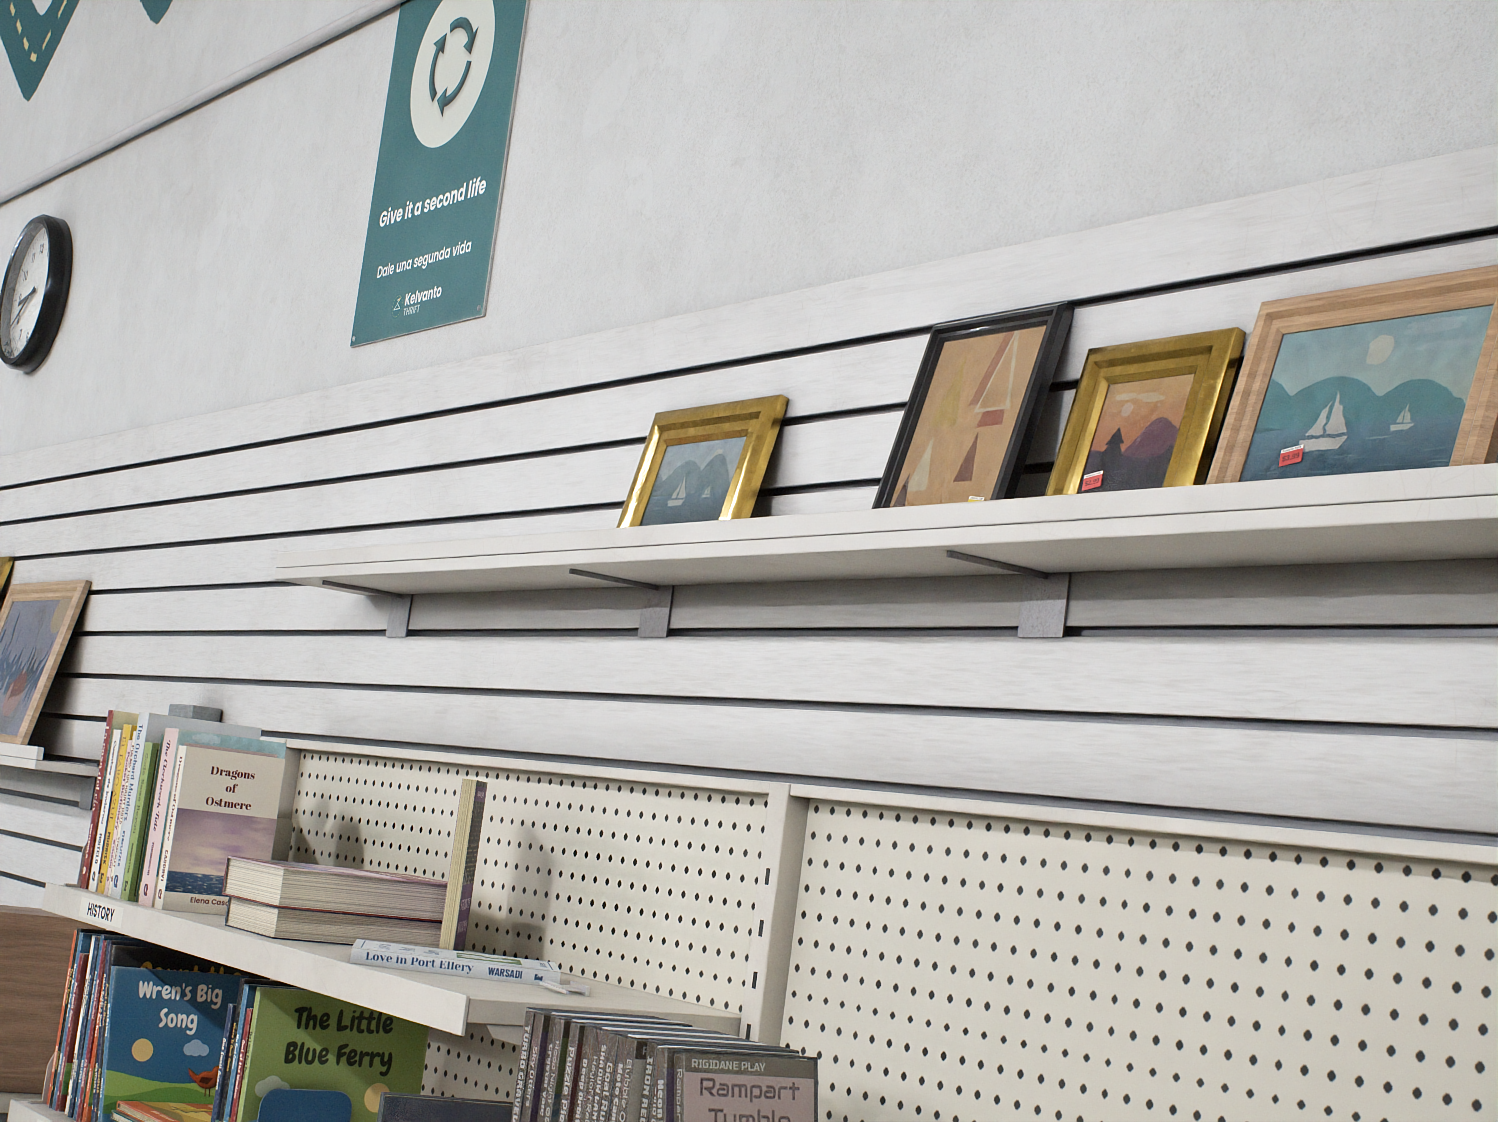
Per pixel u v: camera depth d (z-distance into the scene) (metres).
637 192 2.849
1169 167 2.071
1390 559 1.752
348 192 3.588
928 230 2.348
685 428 2.596
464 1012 2.055
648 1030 1.946
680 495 2.554
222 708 3.598
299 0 3.899
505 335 3.073
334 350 3.528
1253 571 1.879
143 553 4.005
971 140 2.315
